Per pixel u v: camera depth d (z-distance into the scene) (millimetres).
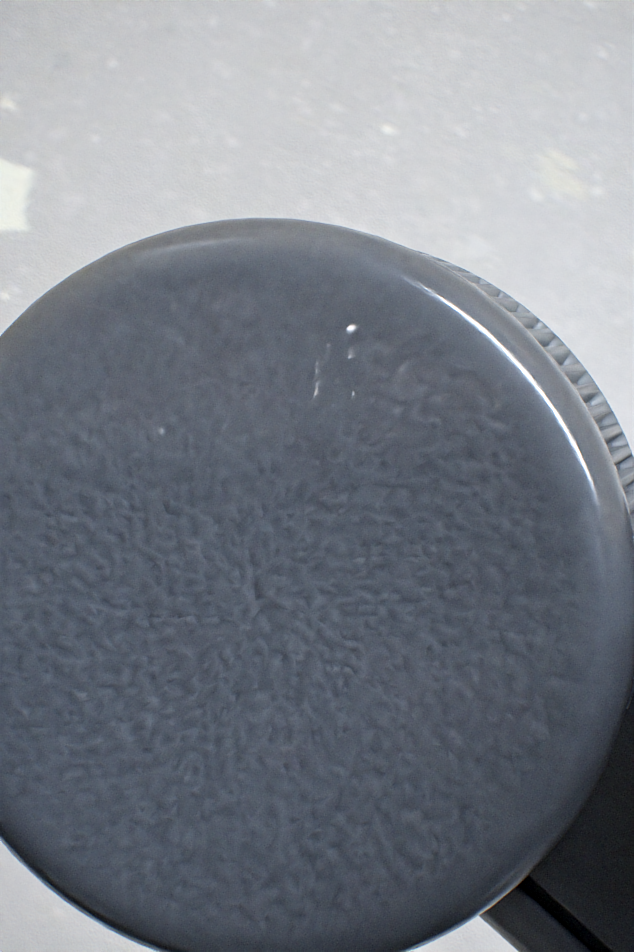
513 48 426
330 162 422
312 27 431
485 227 416
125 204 423
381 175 421
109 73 431
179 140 426
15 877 388
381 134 423
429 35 428
